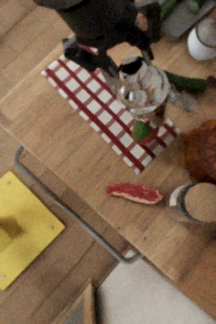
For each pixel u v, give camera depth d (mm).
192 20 777
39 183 757
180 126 714
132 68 389
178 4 784
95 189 668
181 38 765
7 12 1675
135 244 649
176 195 592
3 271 1378
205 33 679
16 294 1372
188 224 666
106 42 348
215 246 615
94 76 723
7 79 1591
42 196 1474
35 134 685
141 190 665
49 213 1447
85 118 700
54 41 1658
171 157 696
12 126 685
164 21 770
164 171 688
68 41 353
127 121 705
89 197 663
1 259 1388
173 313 581
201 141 648
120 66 397
